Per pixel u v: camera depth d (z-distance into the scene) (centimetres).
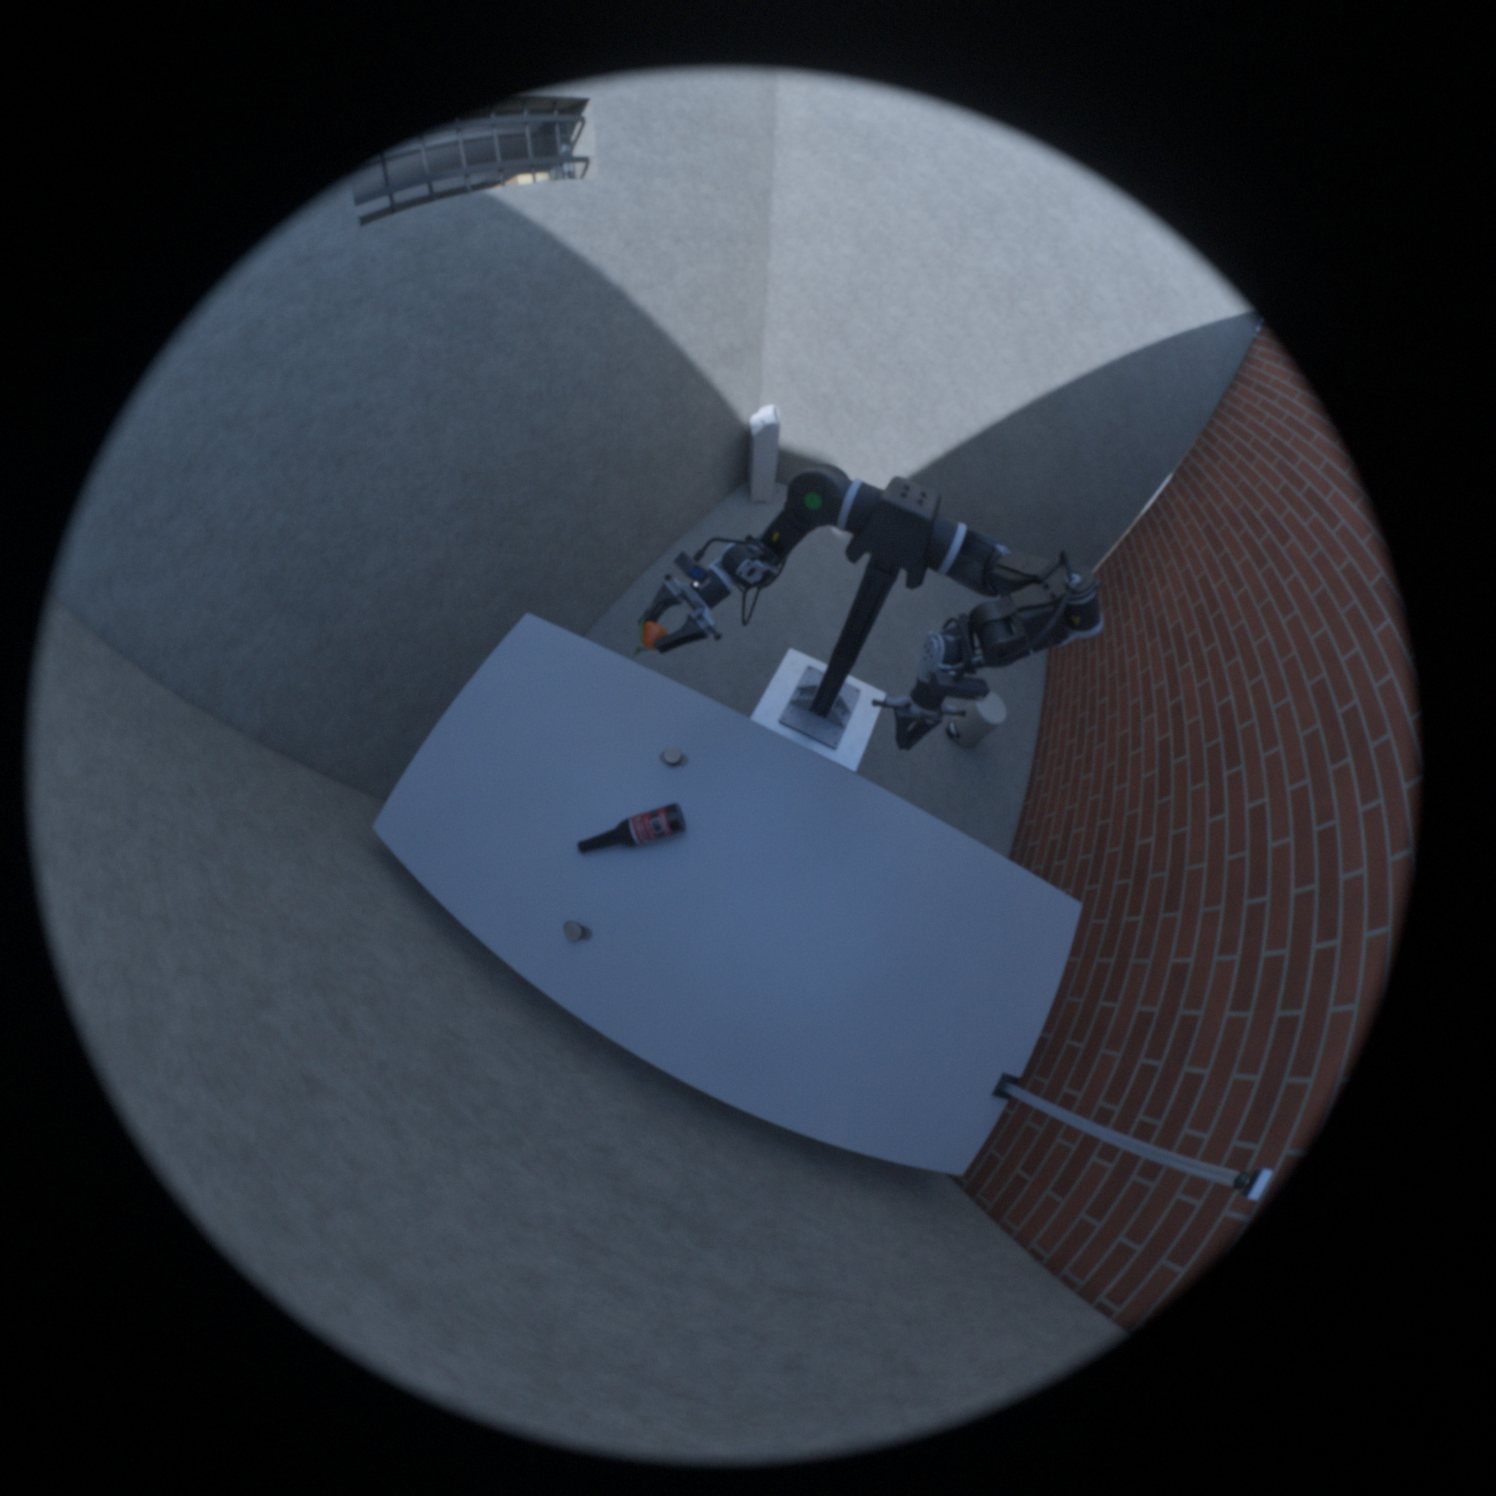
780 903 75.9
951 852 79.0
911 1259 29.5
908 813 82.1
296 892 42.2
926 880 77.0
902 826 81.1
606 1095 57.3
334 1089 20.5
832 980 70.4
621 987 69.9
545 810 82.2
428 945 65.7
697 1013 68.4
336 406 39.1
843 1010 68.2
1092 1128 31.0
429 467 74.5
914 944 72.4
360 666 89.3
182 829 22.7
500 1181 25.3
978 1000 67.3
